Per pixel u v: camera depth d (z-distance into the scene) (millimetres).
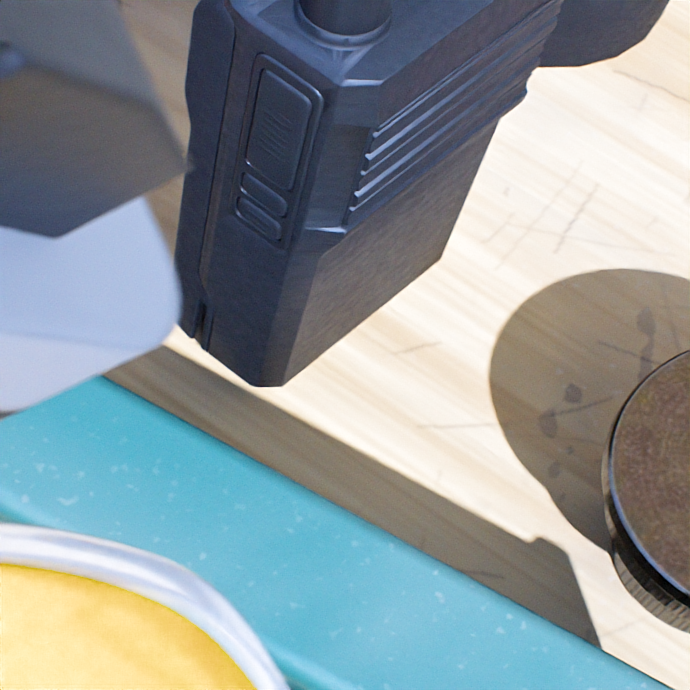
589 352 381
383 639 286
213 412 363
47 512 289
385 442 364
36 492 291
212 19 272
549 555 357
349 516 296
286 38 261
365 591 289
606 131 410
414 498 359
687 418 325
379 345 375
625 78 418
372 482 360
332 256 317
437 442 366
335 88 261
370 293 359
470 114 302
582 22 401
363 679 282
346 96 262
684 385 328
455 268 387
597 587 354
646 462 319
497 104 312
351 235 315
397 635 286
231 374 368
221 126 293
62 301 53
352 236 316
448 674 284
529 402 373
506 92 310
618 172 405
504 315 383
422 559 294
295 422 364
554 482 365
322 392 368
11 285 51
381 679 282
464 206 395
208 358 369
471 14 268
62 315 53
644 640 350
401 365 374
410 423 367
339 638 285
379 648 285
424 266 376
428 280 385
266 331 339
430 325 379
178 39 408
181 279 350
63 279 54
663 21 428
